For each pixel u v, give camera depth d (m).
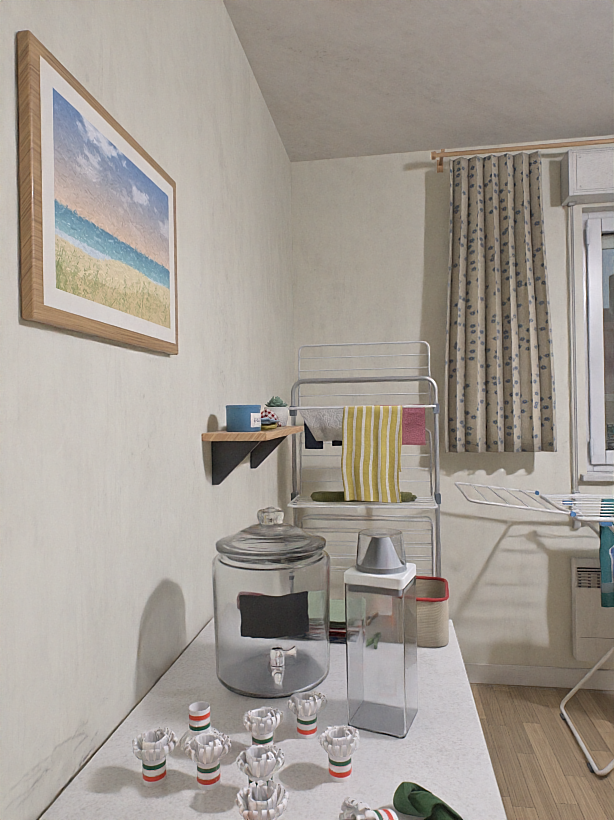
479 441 2.564
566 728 2.326
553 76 2.161
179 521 1.310
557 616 2.675
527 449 2.557
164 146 1.262
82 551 0.903
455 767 0.846
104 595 0.968
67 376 0.870
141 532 1.113
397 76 2.143
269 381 2.290
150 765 0.814
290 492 2.706
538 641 2.688
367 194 2.810
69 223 0.844
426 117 2.450
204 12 1.555
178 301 1.328
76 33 0.912
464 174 2.590
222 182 1.694
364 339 2.812
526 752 2.169
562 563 2.672
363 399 2.813
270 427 1.614
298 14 1.798
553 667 2.670
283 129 2.533
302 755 0.881
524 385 2.562
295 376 2.864
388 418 2.129
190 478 1.386
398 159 2.787
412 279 2.777
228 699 1.056
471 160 2.589
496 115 2.443
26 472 0.769
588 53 2.023
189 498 1.376
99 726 0.945
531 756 2.144
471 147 2.735
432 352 2.762
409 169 2.779
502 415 2.578
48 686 0.809
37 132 0.773
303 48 1.968
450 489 2.749
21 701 0.751
